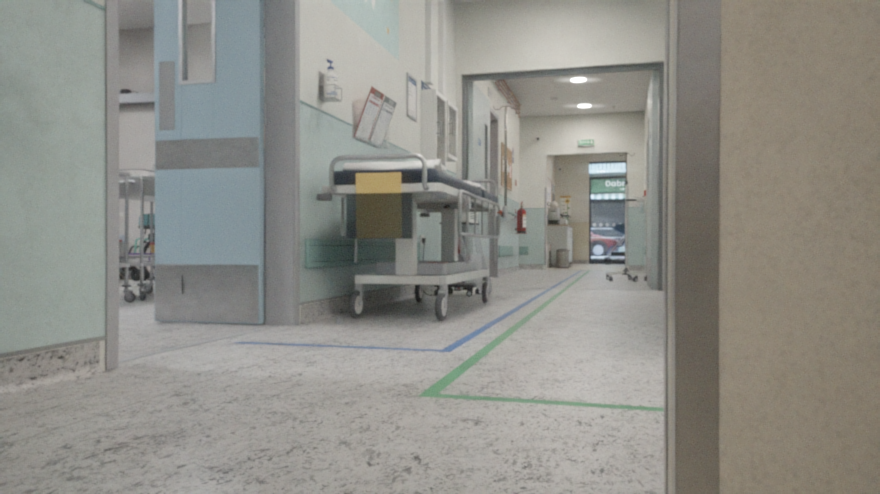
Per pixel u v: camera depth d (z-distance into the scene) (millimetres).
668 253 718
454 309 4247
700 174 608
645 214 11330
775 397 595
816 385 587
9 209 1795
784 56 593
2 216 1775
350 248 4009
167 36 3460
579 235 17188
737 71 602
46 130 1908
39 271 1886
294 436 1377
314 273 3571
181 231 3442
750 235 600
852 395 580
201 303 3412
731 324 604
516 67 6527
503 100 9461
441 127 5459
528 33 6499
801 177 590
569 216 16739
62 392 1803
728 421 604
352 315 3644
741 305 602
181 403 1670
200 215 3414
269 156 3369
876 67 576
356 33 4138
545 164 12282
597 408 1626
